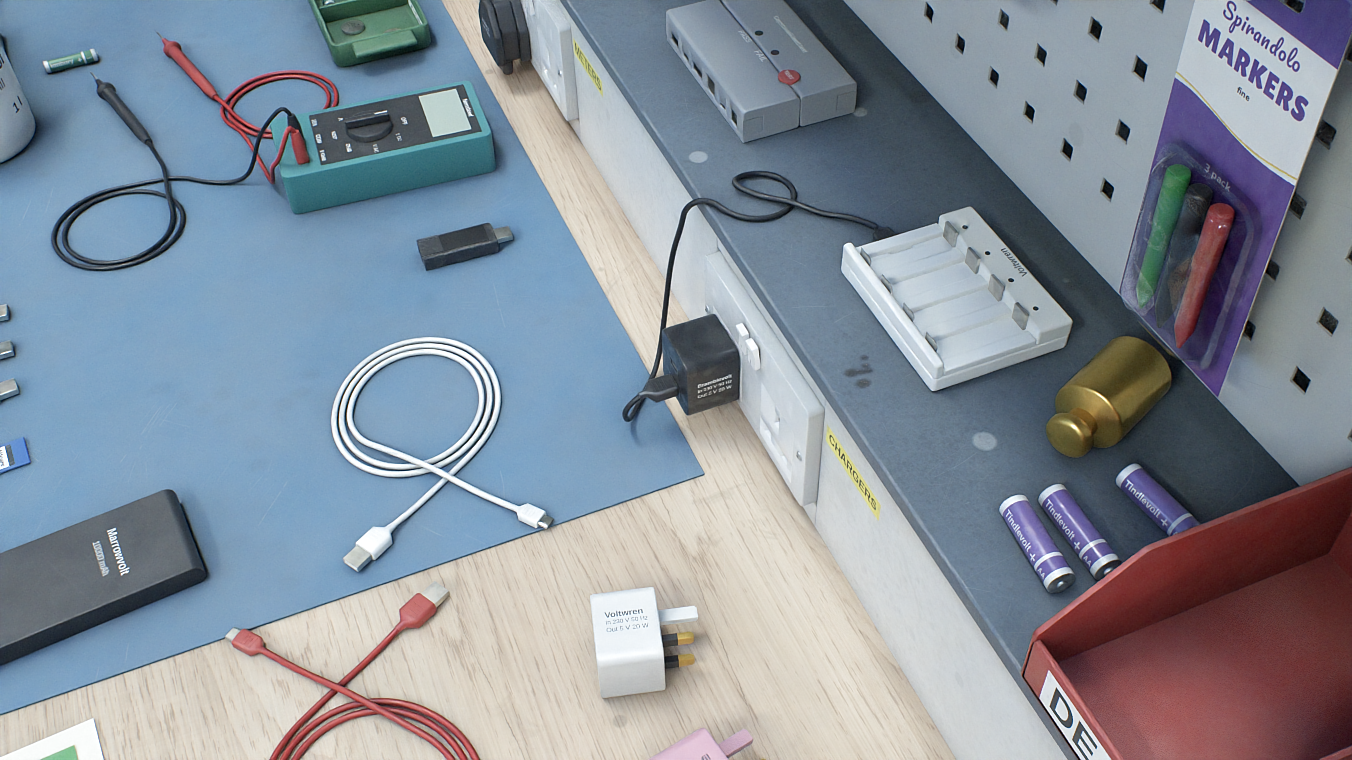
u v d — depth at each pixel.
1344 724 0.571
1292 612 0.609
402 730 0.741
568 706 0.749
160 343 0.946
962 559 0.642
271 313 0.964
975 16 0.798
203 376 0.923
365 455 0.868
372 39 1.159
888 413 0.705
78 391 0.916
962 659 0.674
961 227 0.772
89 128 1.117
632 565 0.813
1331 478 0.576
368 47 1.150
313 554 0.820
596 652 0.724
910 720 0.740
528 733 0.739
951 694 0.702
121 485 0.860
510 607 0.794
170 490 0.838
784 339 0.779
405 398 0.906
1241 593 0.616
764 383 0.806
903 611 0.730
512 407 0.899
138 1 1.248
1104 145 0.718
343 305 0.969
